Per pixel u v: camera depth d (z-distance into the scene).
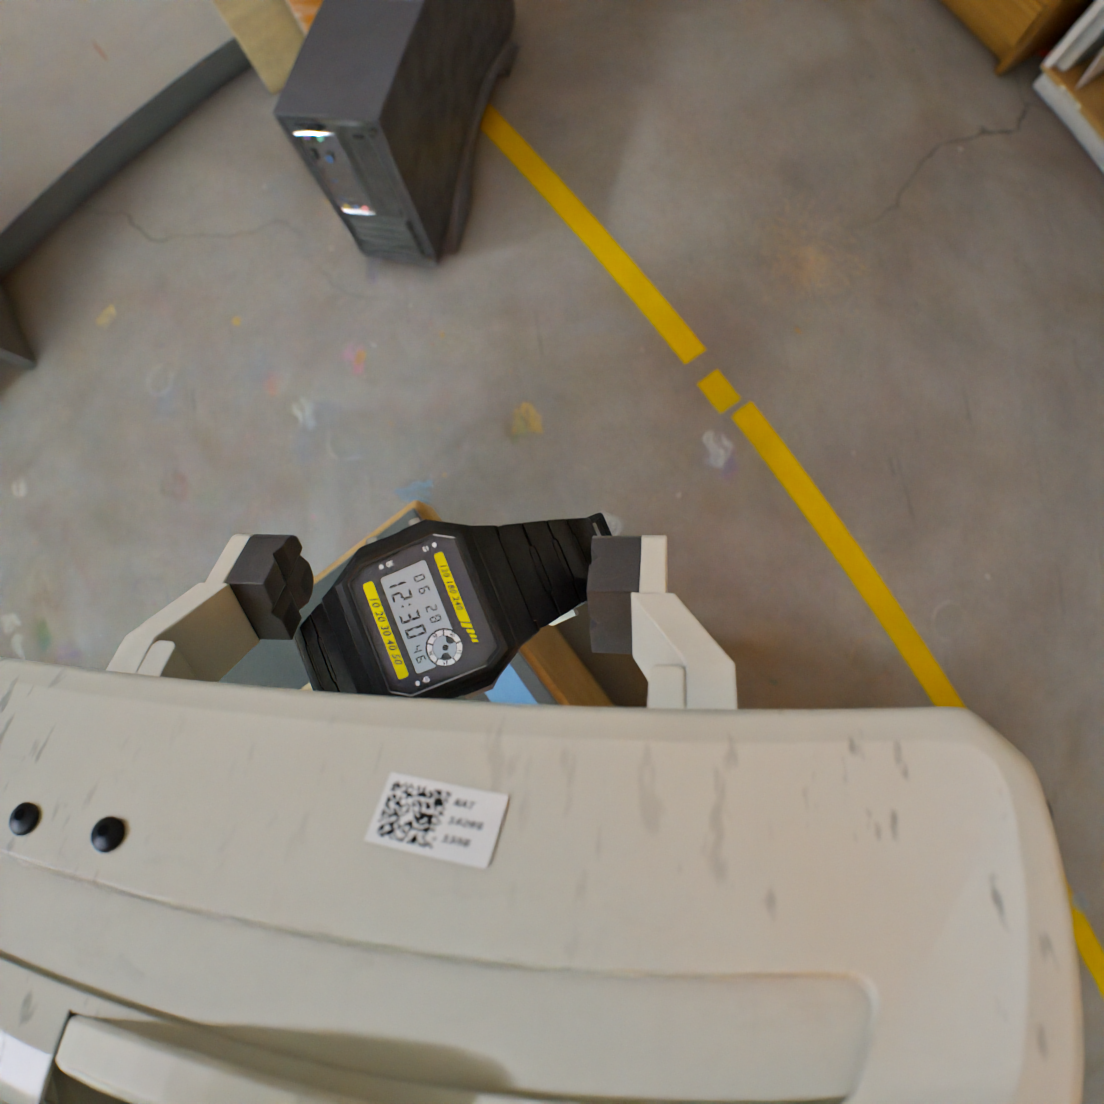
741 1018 0.071
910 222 1.262
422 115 0.966
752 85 1.289
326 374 1.289
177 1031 0.071
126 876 0.087
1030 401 1.234
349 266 1.299
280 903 0.084
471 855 0.087
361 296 1.294
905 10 1.287
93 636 1.283
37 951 0.080
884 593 1.229
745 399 1.257
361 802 0.094
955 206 1.260
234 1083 0.057
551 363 1.273
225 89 1.336
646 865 0.084
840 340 1.255
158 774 0.099
